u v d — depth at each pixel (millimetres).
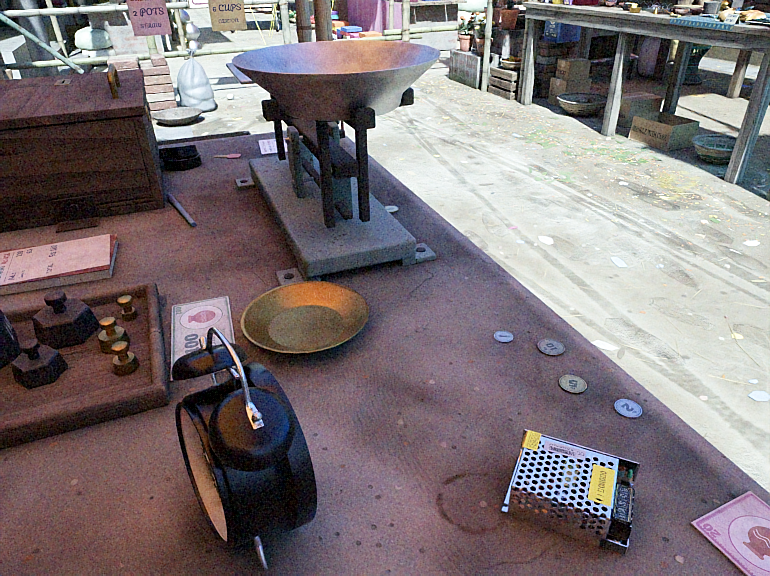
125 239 808
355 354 563
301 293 647
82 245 760
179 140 2760
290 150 798
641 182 3246
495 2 5609
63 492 425
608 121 4003
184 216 862
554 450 409
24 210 833
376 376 533
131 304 605
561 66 4767
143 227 843
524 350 563
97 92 906
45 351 531
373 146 3974
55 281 692
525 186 3236
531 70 4765
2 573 370
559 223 2788
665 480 422
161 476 436
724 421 1603
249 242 790
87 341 580
